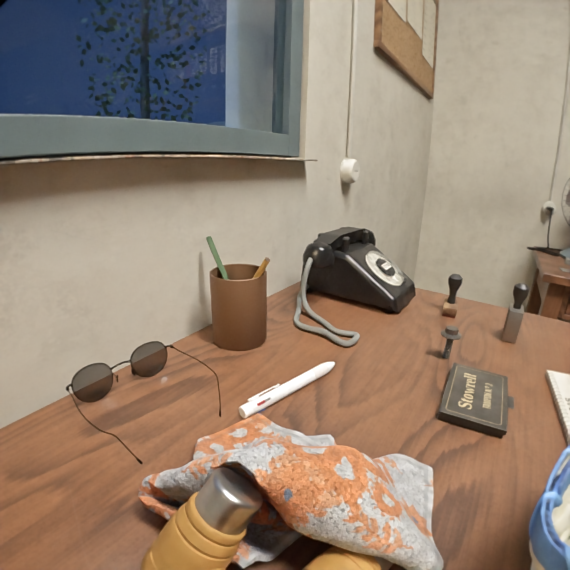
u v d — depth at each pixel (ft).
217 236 1.756
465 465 0.940
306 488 0.577
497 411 1.110
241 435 1.043
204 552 0.507
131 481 0.860
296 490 0.574
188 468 0.633
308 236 2.542
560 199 4.409
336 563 0.560
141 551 0.677
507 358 1.523
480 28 4.258
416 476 0.885
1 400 1.002
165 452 0.973
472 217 5.210
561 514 0.503
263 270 1.458
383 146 3.459
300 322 1.783
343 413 1.176
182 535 0.519
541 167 4.433
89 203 1.153
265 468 0.596
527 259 4.911
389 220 4.118
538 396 1.239
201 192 1.597
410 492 0.819
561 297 3.389
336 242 2.039
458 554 0.682
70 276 1.153
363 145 3.028
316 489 0.579
